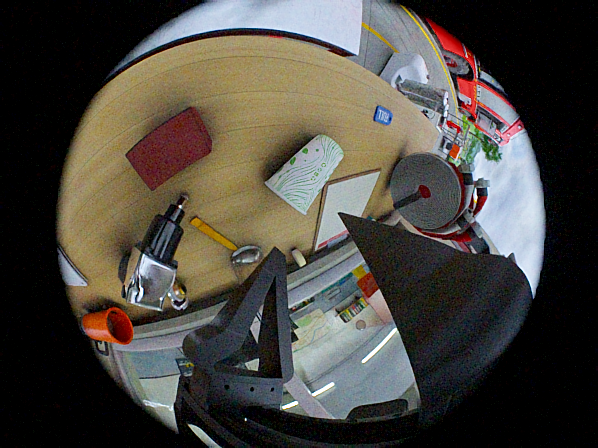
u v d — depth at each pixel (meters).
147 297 0.078
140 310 0.217
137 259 0.077
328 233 0.469
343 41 0.138
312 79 0.126
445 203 0.284
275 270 0.077
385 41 0.402
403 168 0.379
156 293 0.089
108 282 0.103
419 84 0.546
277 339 0.055
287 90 0.128
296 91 0.133
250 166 0.186
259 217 0.266
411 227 0.749
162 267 0.102
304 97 0.144
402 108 0.225
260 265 0.074
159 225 0.108
